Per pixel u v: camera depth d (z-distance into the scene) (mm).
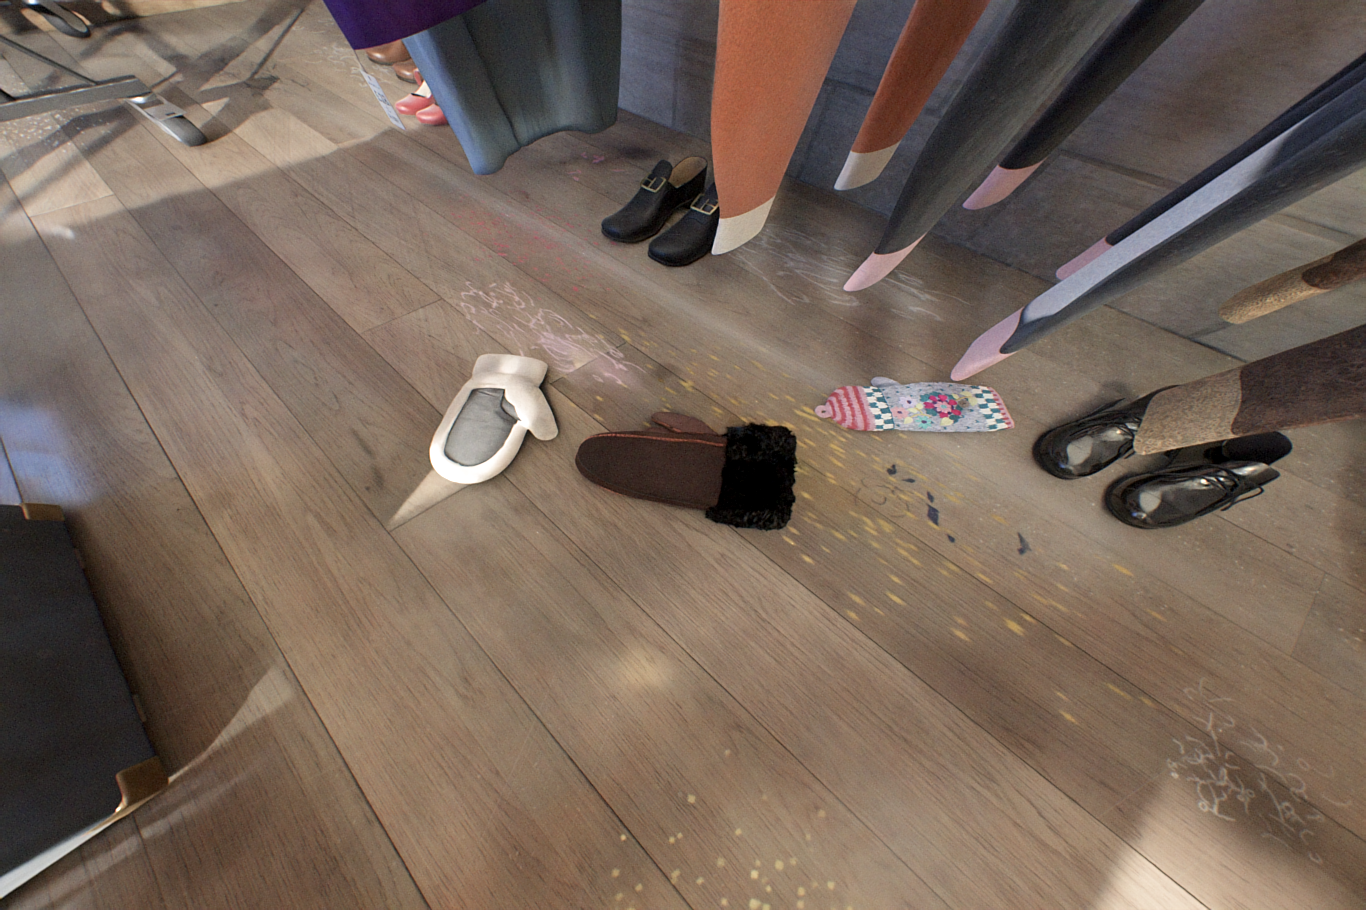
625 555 506
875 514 538
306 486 551
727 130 343
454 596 480
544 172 986
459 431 552
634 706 425
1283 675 445
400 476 560
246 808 380
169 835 370
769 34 284
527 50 688
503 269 793
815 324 722
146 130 1079
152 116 951
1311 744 413
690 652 451
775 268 803
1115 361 684
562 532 522
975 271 804
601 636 459
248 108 1154
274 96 1197
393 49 1295
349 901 350
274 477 558
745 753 406
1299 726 421
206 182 948
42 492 543
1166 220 267
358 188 941
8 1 1417
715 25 836
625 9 940
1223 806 388
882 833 375
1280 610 480
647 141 1072
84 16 1486
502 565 499
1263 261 583
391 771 396
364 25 456
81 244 823
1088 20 208
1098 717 424
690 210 776
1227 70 489
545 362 670
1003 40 212
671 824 378
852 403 604
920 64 427
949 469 574
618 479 487
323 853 365
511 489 552
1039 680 441
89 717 377
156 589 480
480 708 423
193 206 896
